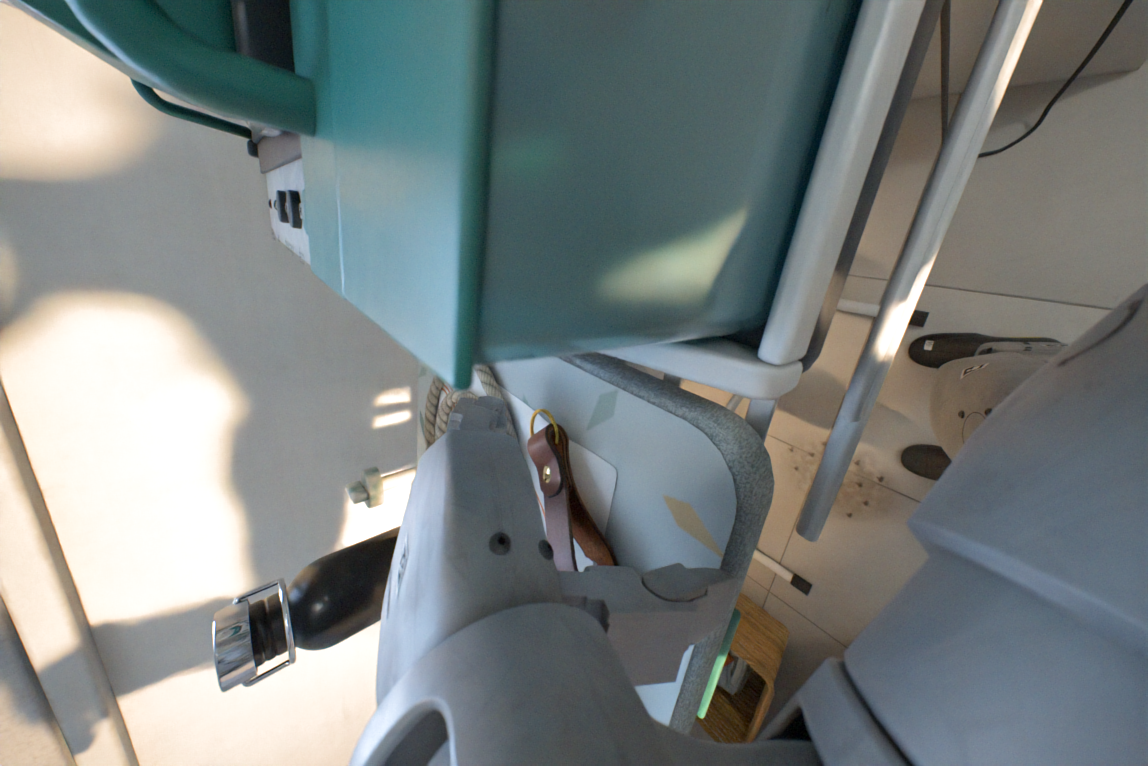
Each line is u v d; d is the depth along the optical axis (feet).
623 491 0.666
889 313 0.400
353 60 0.193
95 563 1.189
